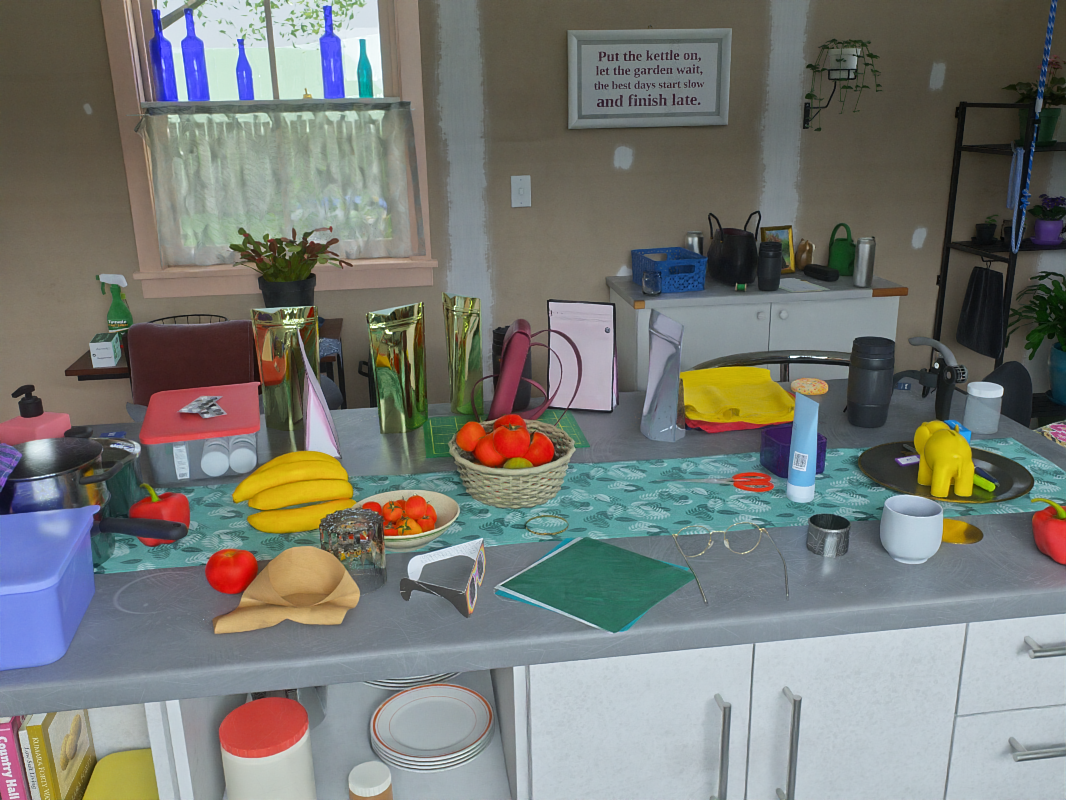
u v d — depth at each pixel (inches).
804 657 49.52
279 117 131.59
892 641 50.00
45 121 129.05
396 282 141.52
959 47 143.42
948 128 146.91
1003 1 142.30
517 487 58.29
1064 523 50.71
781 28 138.94
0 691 42.73
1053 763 54.04
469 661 45.55
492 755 57.24
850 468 64.99
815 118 143.56
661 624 46.71
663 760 50.22
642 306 128.77
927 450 60.31
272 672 44.26
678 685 48.95
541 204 141.64
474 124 136.92
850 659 49.97
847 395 73.13
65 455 55.74
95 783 50.09
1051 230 144.94
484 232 141.69
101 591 50.87
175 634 46.66
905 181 148.47
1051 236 145.41
